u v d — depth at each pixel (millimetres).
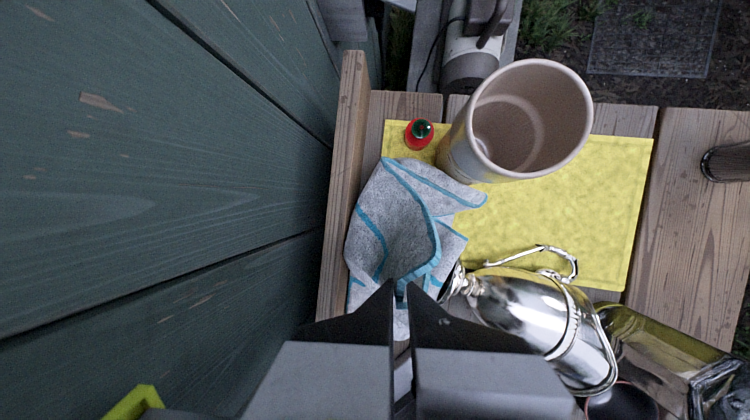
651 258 233
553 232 240
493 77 131
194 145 115
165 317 110
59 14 66
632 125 229
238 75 148
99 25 75
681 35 912
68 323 78
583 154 233
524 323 179
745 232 221
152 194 98
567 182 236
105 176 81
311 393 54
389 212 180
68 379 77
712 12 897
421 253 112
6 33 58
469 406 53
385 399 51
